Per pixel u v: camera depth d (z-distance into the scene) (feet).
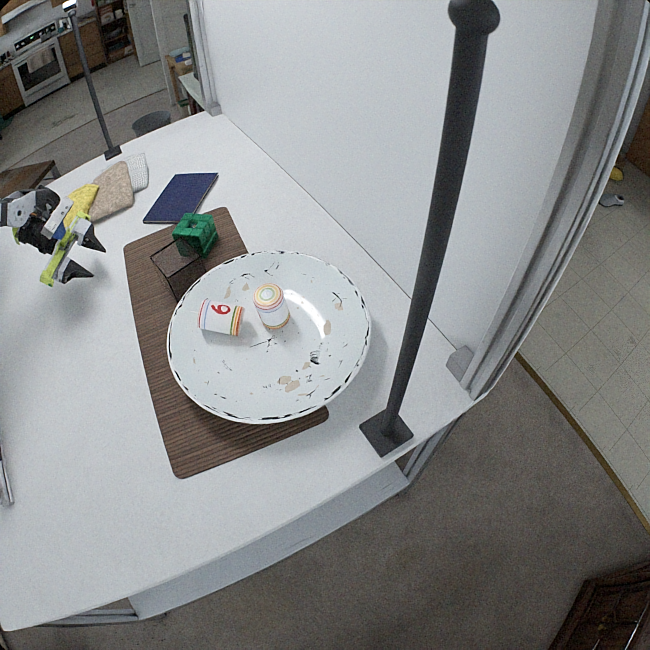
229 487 1.862
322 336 2.243
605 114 0.758
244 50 2.729
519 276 1.392
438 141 1.590
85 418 2.052
